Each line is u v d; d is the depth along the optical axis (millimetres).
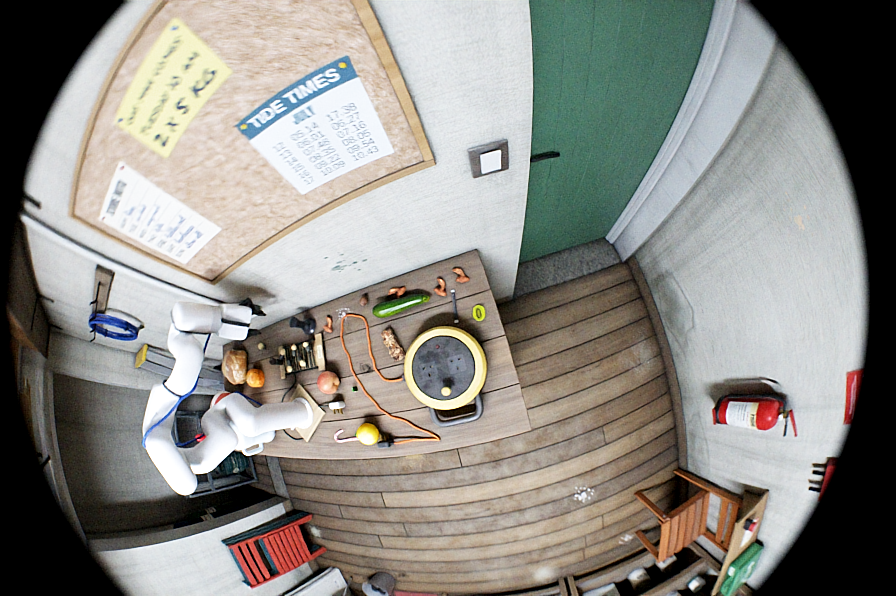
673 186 736
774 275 290
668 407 1096
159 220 273
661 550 472
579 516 1054
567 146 699
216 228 383
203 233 375
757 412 300
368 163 395
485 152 430
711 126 355
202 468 357
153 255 332
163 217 275
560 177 863
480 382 640
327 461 1592
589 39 302
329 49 182
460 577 1071
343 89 247
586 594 632
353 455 731
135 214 217
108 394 638
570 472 1187
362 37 180
